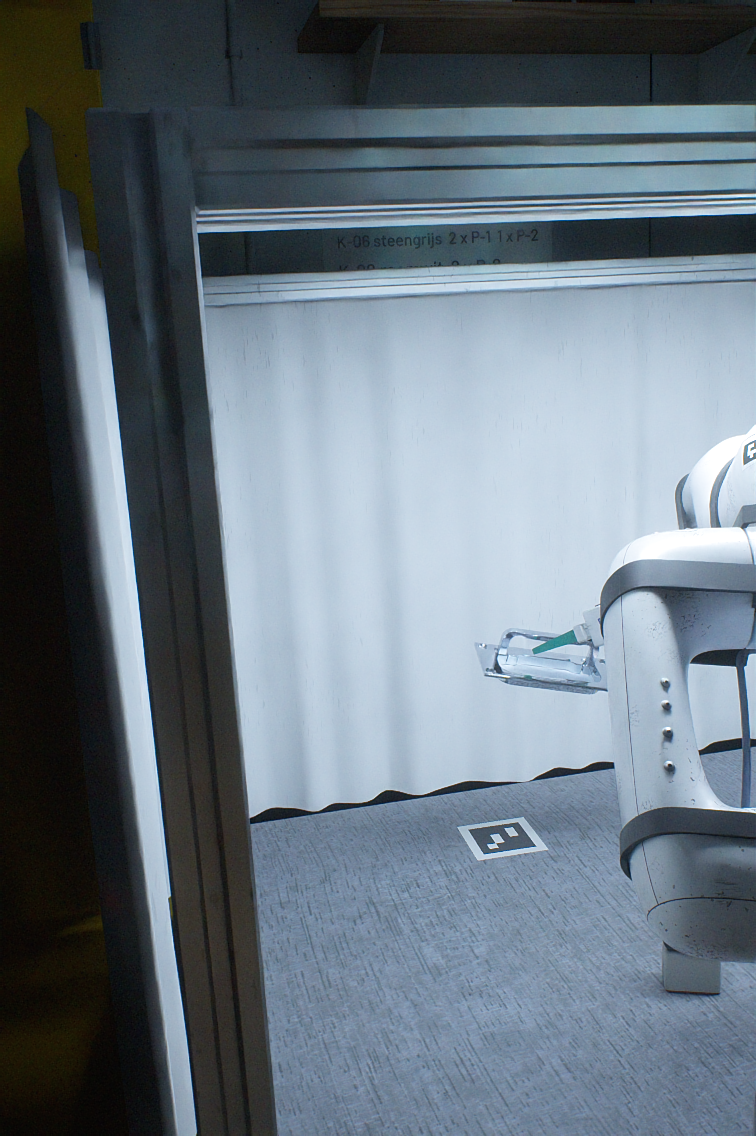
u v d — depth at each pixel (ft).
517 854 3.873
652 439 4.363
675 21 5.328
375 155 1.088
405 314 3.998
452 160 1.107
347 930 3.442
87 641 1.318
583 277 3.958
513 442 4.174
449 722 4.428
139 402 1.066
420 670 4.305
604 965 3.178
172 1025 1.829
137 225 1.050
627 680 1.994
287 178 1.052
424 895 3.628
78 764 4.524
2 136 3.939
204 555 1.115
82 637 1.340
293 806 4.356
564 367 4.178
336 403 3.991
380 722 4.396
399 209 1.146
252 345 3.902
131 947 1.393
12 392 4.140
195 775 1.189
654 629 2.022
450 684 4.396
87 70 3.958
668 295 4.218
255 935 1.225
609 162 1.128
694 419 4.356
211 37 5.424
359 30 5.172
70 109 3.973
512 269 3.890
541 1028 2.910
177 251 1.043
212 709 1.154
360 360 4.029
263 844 4.059
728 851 1.732
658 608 2.054
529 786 4.436
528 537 4.292
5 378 4.123
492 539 4.256
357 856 3.925
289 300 3.735
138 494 1.085
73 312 1.115
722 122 1.142
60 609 4.365
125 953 1.416
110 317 1.043
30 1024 4.731
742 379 4.404
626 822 1.887
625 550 2.209
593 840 3.945
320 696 4.259
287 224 2.139
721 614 2.102
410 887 3.685
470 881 3.703
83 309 1.556
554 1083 2.697
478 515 4.234
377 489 4.154
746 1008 2.945
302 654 4.171
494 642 4.355
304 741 4.254
